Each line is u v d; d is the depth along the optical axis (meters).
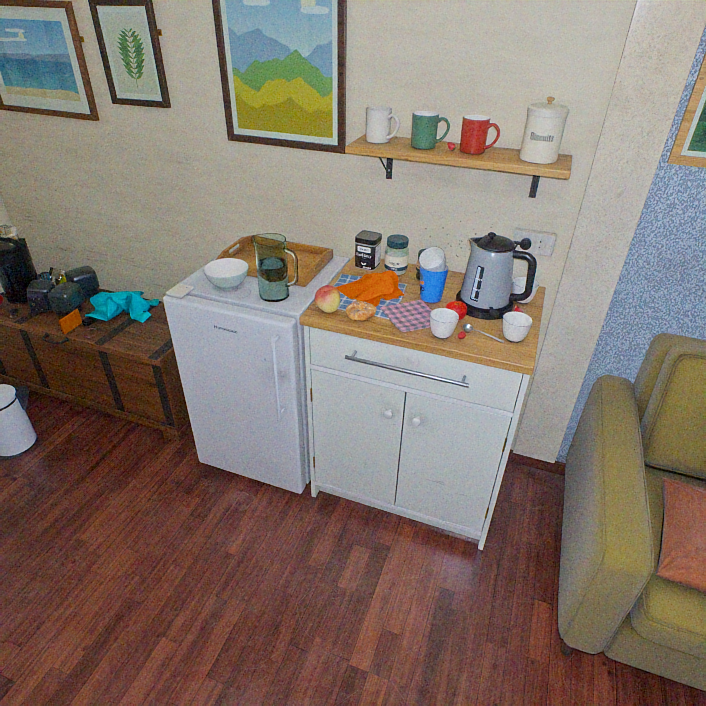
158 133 2.011
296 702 1.495
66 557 1.858
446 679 1.552
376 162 1.773
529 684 1.544
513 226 1.728
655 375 1.630
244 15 1.655
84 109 2.059
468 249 1.827
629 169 1.500
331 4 1.551
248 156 1.930
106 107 2.029
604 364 1.881
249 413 1.891
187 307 1.707
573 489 1.753
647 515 1.342
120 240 2.390
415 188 1.775
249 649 1.613
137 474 2.179
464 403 1.572
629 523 1.304
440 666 1.582
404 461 1.801
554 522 2.019
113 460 2.240
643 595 1.348
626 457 1.489
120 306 2.303
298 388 1.771
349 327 1.546
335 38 1.598
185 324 1.754
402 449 1.772
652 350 1.660
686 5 1.264
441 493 1.824
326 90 1.693
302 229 2.019
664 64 1.342
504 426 1.566
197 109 1.898
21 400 2.202
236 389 1.844
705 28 1.290
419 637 1.652
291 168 1.895
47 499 2.064
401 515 2.031
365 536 1.954
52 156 2.260
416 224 1.844
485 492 1.745
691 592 1.331
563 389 1.974
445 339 1.503
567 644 1.483
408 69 1.581
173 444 2.324
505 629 1.677
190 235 2.230
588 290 1.734
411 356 1.545
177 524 1.981
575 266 1.706
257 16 1.643
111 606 1.715
